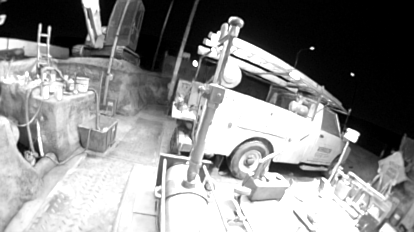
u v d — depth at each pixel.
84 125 2.032
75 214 0.967
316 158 2.894
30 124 1.203
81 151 1.906
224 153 2.262
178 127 2.698
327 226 0.591
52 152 1.391
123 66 3.847
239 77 2.078
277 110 2.192
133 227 0.452
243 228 0.580
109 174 1.722
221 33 0.463
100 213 1.133
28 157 0.999
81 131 1.902
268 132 2.292
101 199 1.300
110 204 1.294
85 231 0.871
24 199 0.678
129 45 4.417
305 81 2.211
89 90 2.239
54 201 0.943
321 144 2.766
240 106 2.056
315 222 0.601
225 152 2.285
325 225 0.601
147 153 2.563
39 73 1.645
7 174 0.527
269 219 0.658
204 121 0.433
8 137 0.564
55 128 1.339
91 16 3.089
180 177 0.539
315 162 2.952
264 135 2.322
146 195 0.641
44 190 0.971
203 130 0.437
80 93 1.960
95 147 2.040
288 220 0.658
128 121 3.754
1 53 1.491
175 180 0.524
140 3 4.087
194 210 0.404
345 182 0.857
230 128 2.083
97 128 2.473
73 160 1.645
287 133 2.414
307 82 2.225
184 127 2.795
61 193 1.082
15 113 1.109
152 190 0.687
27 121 1.121
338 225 0.589
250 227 0.548
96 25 3.377
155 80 6.900
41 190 0.934
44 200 0.874
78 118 1.974
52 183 1.119
